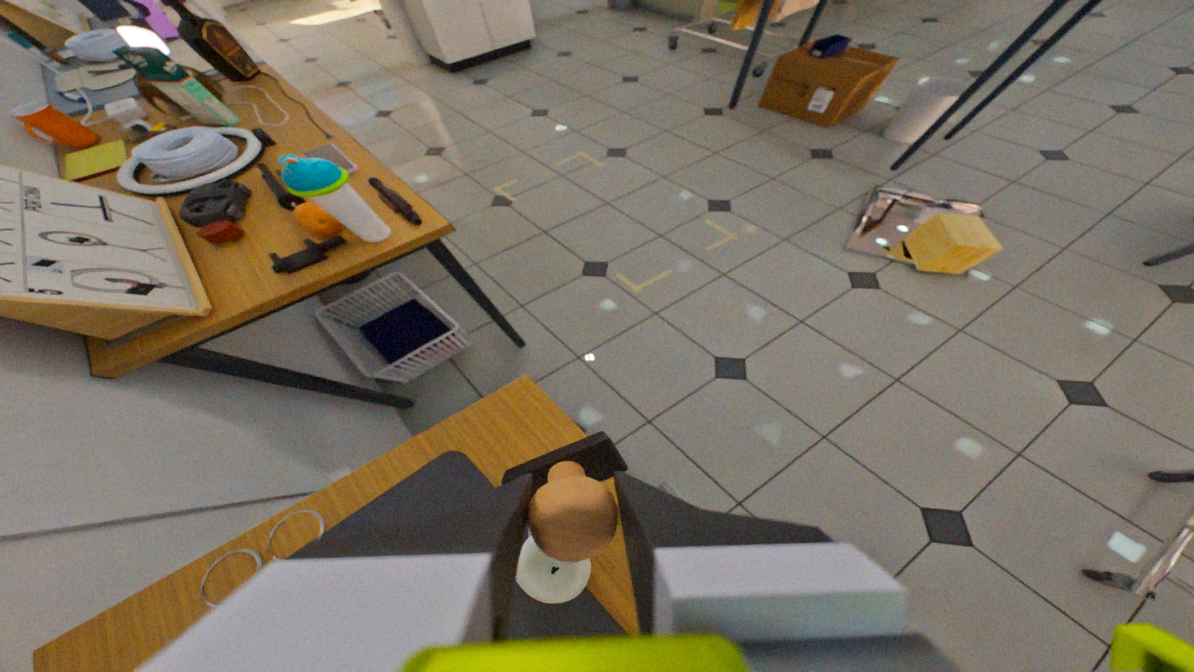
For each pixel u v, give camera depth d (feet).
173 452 1.635
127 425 1.567
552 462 0.474
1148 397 3.628
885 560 3.040
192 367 1.964
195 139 2.353
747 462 3.527
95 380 1.611
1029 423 3.563
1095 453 3.383
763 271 4.809
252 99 3.010
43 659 0.911
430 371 4.294
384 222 2.042
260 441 2.101
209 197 2.136
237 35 7.021
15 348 1.454
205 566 1.001
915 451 3.488
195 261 1.961
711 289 4.701
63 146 2.766
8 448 1.199
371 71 9.061
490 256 5.275
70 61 3.768
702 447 3.630
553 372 4.192
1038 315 4.203
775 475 3.453
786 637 0.172
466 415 1.194
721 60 8.214
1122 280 4.391
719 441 3.651
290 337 3.422
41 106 2.580
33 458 1.230
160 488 1.473
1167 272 4.414
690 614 0.169
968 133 6.172
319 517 1.043
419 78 8.669
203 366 1.999
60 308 1.469
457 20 7.748
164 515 1.408
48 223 1.621
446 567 0.189
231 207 2.071
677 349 4.251
